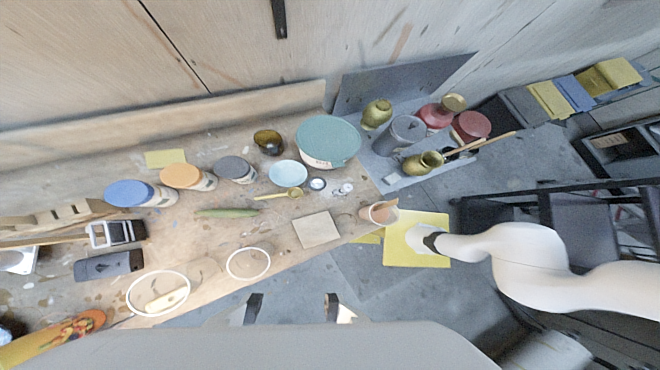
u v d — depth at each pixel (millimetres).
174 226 398
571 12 571
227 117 439
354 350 69
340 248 1335
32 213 300
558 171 1961
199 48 295
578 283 257
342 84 476
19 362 236
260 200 446
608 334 1229
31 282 336
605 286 234
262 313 1152
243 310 104
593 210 987
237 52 323
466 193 1663
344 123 391
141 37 255
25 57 233
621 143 1832
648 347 1049
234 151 460
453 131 728
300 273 1246
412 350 71
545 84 1222
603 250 936
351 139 386
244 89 412
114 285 357
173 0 230
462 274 1477
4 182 360
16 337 316
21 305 327
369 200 501
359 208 491
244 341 69
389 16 360
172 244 391
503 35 565
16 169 368
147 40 260
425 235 590
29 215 300
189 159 435
